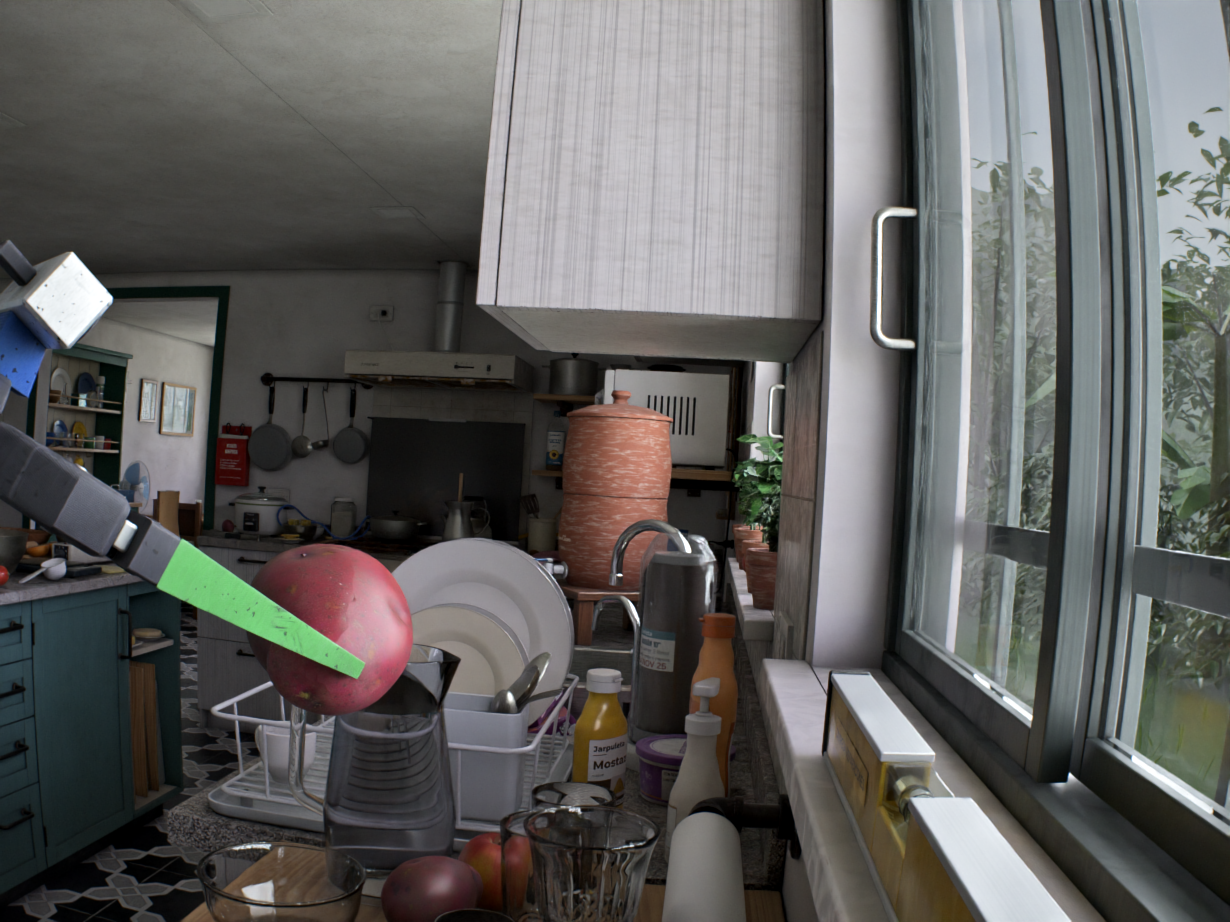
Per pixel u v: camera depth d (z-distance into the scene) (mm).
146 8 1906
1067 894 340
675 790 957
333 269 5018
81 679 2681
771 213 917
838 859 391
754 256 918
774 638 1252
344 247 4480
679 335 1069
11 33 1943
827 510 849
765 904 861
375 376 4503
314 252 4599
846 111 850
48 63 2157
